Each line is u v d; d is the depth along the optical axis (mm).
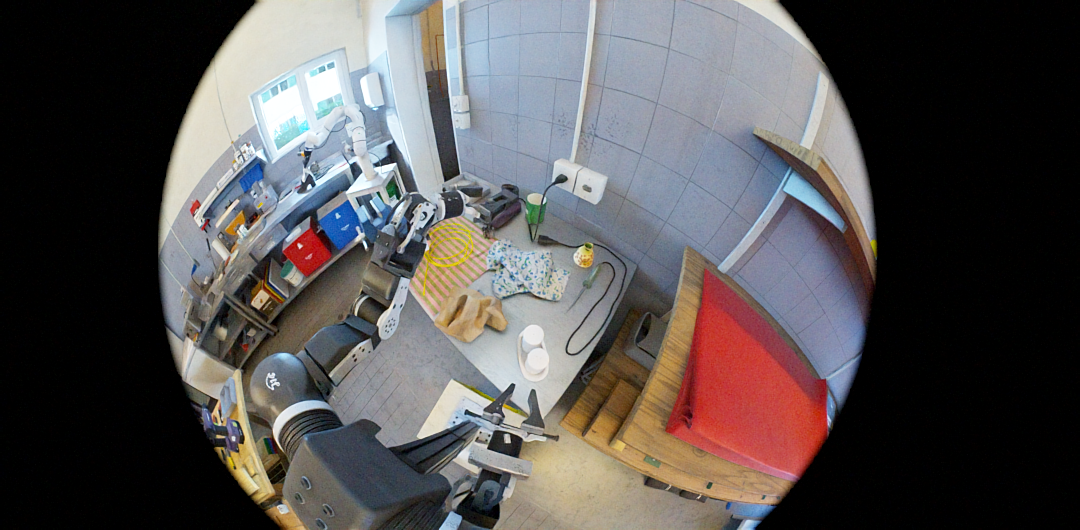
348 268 1623
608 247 703
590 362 1189
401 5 499
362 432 129
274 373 92
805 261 151
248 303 731
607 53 319
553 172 643
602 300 563
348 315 261
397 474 98
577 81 427
